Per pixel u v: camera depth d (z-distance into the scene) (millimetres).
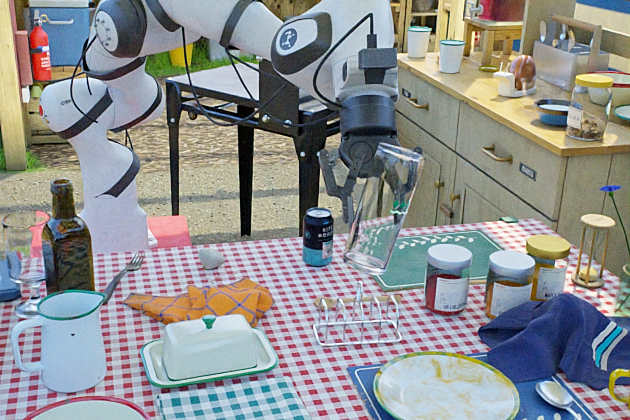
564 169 1928
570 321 1227
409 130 2814
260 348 1242
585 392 1174
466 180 2409
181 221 1976
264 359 1218
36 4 4326
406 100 2713
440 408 1114
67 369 1119
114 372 1184
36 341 1258
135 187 1765
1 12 3885
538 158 2013
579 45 2561
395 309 1384
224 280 1466
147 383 1160
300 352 1247
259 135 4893
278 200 3895
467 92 2385
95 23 1398
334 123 2710
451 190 2514
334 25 1106
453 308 1353
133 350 1240
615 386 1192
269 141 4792
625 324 1352
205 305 1314
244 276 1483
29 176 4101
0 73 3982
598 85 1901
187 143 4704
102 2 1475
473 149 2350
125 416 1012
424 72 2630
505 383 1148
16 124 4088
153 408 1106
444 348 1271
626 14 2513
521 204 2108
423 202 2737
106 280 1454
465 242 1645
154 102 1699
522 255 1354
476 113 2317
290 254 1578
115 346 1250
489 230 1721
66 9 4372
